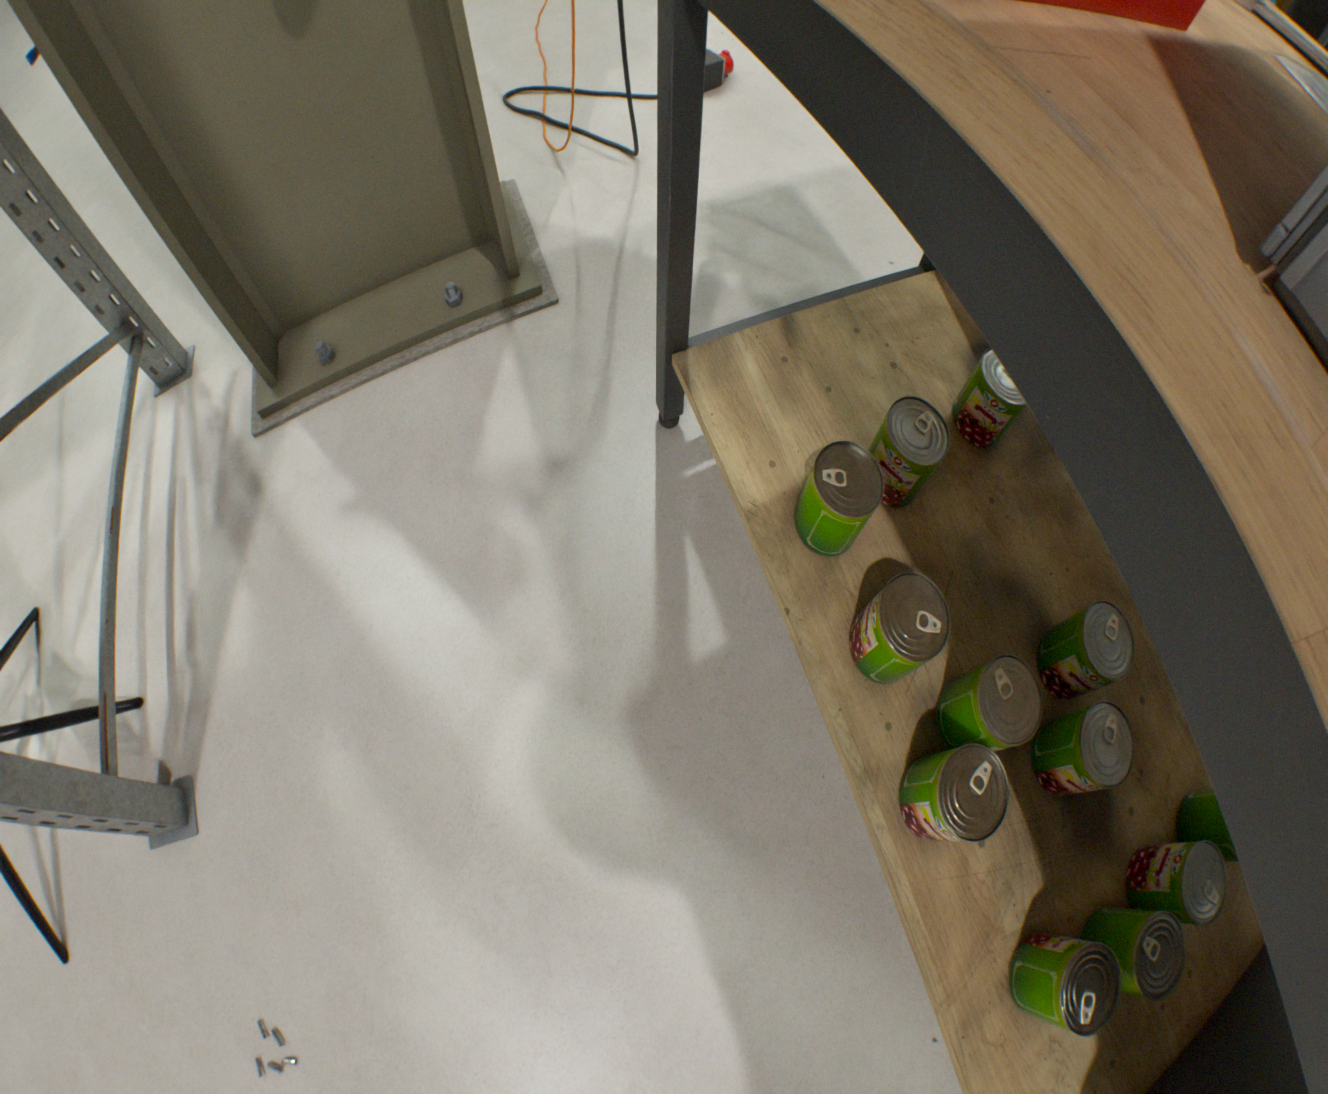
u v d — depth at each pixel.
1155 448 0.199
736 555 1.041
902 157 0.302
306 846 0.850
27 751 0.878
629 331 1.239
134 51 0.624
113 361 1.303
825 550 0.796
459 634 0.995
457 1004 0.762
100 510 1.111
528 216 1.398
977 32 0.178
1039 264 0.235
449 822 0.874
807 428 0.893
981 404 0.814
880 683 0.739
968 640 0.758
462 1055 0.730
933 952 0.604
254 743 0.915
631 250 1.337
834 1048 0.724
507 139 1.544
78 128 2.051
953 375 0.934
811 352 0.951
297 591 1.027
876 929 0.793
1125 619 0.640
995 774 0.581
